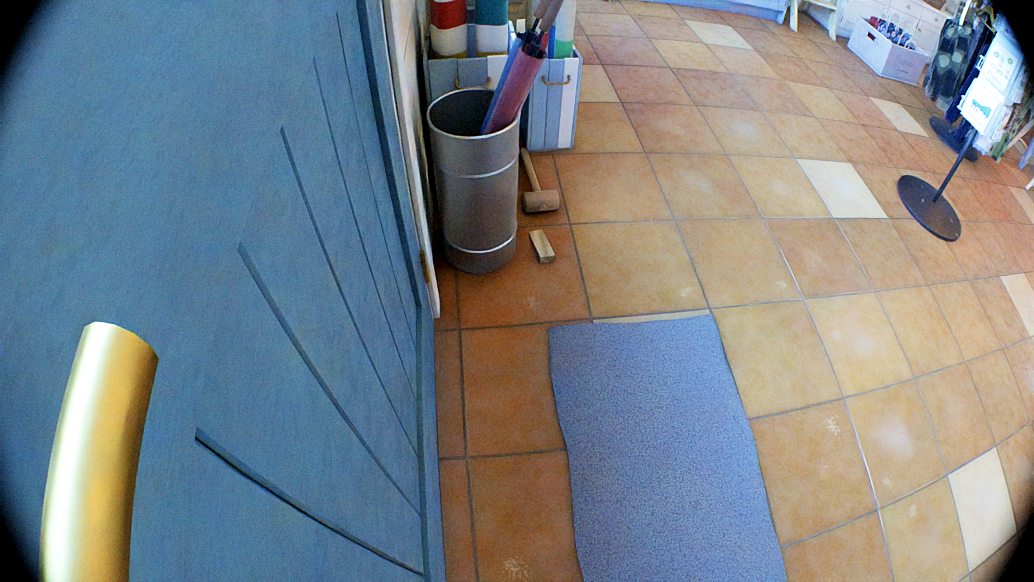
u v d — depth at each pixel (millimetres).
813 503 969
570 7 1263
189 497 160
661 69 2087
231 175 206
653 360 1202
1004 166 2028
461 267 1348
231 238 207
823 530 926
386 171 736
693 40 2333
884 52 2320
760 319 1282
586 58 2111
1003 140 1712
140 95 126
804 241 1466
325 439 357
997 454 968
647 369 1187
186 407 156
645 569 905
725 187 1601
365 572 397
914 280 1386
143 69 125
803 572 870
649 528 959
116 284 119
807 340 1242
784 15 2642
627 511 983
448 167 1076
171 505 132
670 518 970
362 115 566
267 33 236
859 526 919
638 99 1908
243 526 201
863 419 1091
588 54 2138
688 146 1729
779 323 1275
